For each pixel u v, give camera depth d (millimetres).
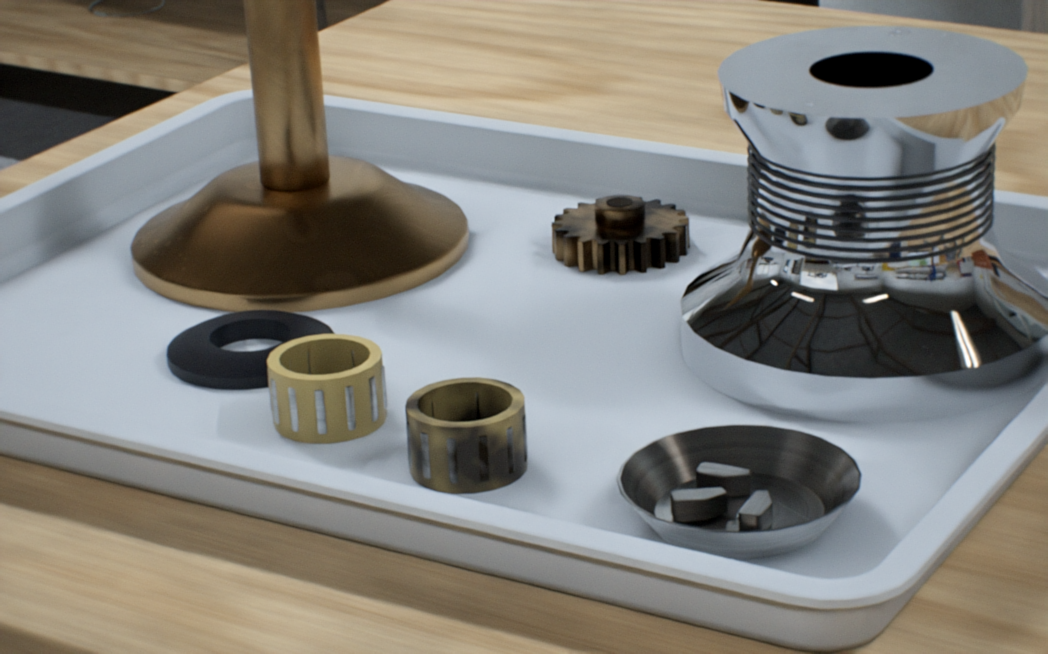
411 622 814
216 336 1016
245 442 936
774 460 886
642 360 989
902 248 928
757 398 942
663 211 1101
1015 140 1219
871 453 903
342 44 1424
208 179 1210
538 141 1170
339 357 960
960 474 885
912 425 923
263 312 1029
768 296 953
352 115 1220
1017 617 799
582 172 1161
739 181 1121
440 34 1433
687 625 804
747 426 892
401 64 1383
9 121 4278
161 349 1021
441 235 1095
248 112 1244
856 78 975
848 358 925
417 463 894
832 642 776
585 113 1289
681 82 1330
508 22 1449
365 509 850
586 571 811
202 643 808
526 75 1354
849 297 934
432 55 1396
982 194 942
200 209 1094
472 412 918
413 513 827
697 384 965
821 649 780
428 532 840
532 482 895
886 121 898
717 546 828
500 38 1420
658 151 1139
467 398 916
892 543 840
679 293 1050
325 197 1085
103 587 846
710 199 1130
